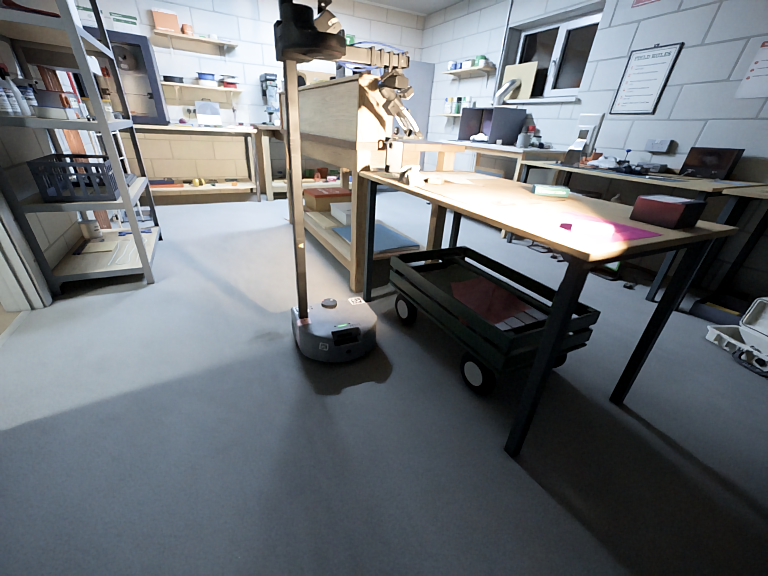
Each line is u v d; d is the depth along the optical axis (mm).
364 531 858
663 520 931
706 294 2306
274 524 862
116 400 1201
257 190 3996
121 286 1969
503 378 1417
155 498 907
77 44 1478
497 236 3287
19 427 1090
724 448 1160
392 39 4507
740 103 2124
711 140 2255
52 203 1683
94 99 1569
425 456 1062
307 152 2439
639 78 2538
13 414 1134
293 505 906
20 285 1643
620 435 1178
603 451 1114
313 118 2192
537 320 1403
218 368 1379
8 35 1888
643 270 2661
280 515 882
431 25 4458
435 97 4627
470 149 3419
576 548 854
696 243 986
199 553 801
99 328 1585
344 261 2137
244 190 4532
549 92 3333
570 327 1219
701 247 1006
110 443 1048
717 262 2325
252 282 2107
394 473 1005
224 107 4025
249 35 3834
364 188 1777
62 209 1692
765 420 1290
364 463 1029
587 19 2936
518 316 1425
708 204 2316
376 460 1041
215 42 3615
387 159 1606
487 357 1191
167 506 890
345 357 1418
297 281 1386
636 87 2562
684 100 2342
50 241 1920
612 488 1001
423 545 837
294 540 833
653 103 2486
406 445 1096
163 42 3556
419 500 936
